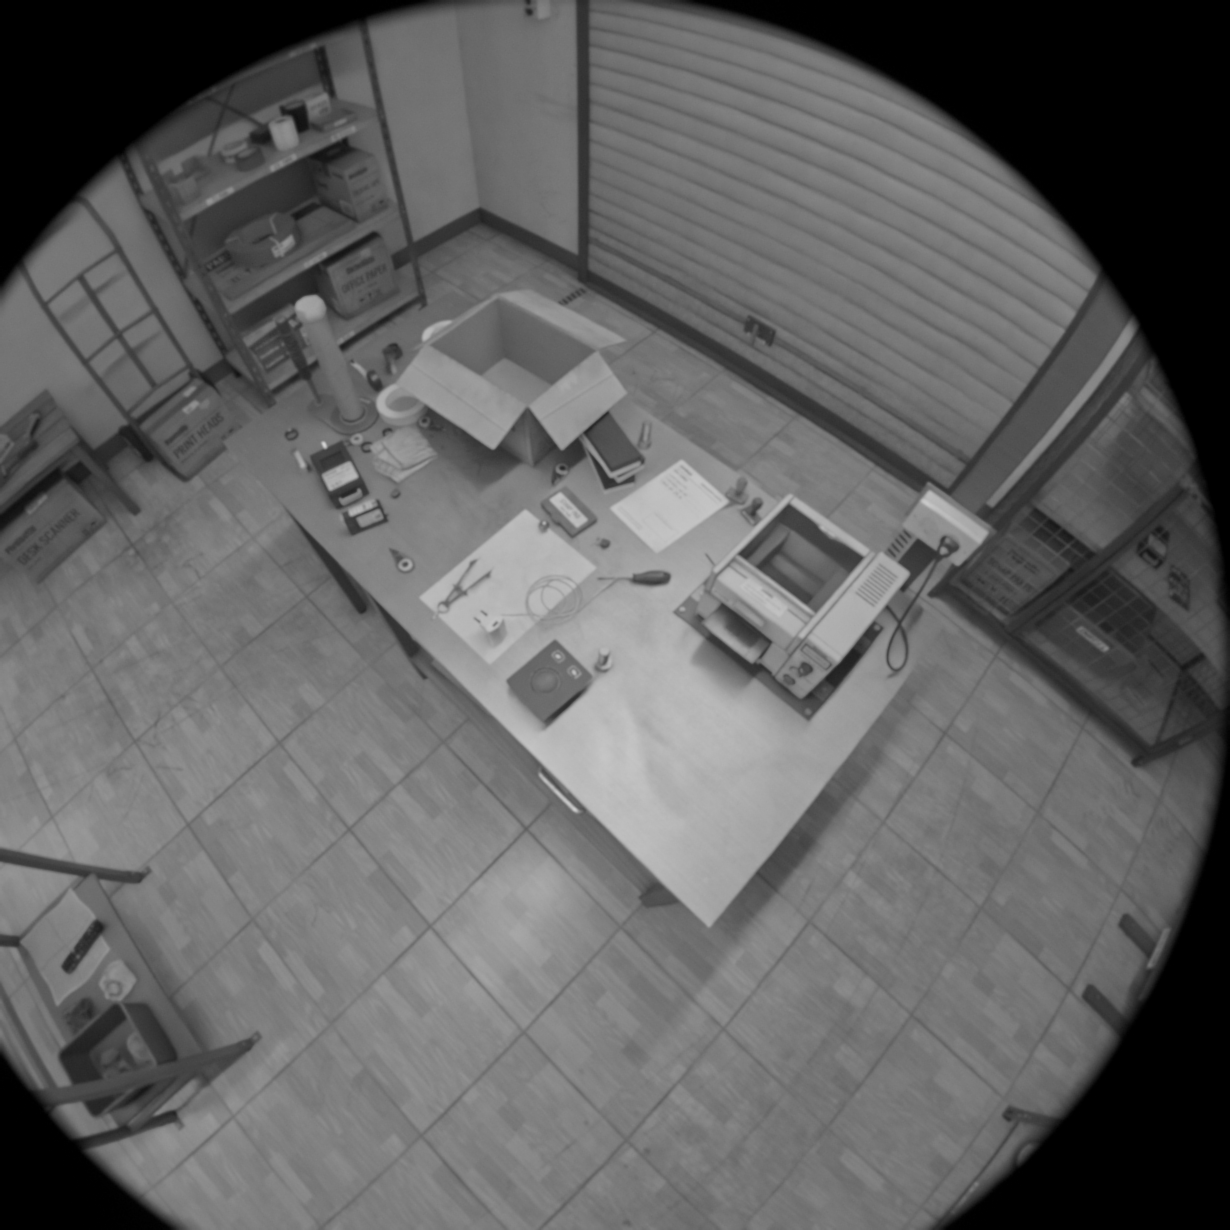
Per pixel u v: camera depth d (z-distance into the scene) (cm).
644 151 208.8
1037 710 190.2
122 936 147.6
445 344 124.5
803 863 174.1
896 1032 154.0
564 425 115.9
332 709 198.2
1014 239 141.3
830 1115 146.5
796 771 100.3
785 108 161.0
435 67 228.7
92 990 141.6
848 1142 143.3
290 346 120.7
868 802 180.5
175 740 195.2
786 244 198.0
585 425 117.8
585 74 196.4
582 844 178.4
